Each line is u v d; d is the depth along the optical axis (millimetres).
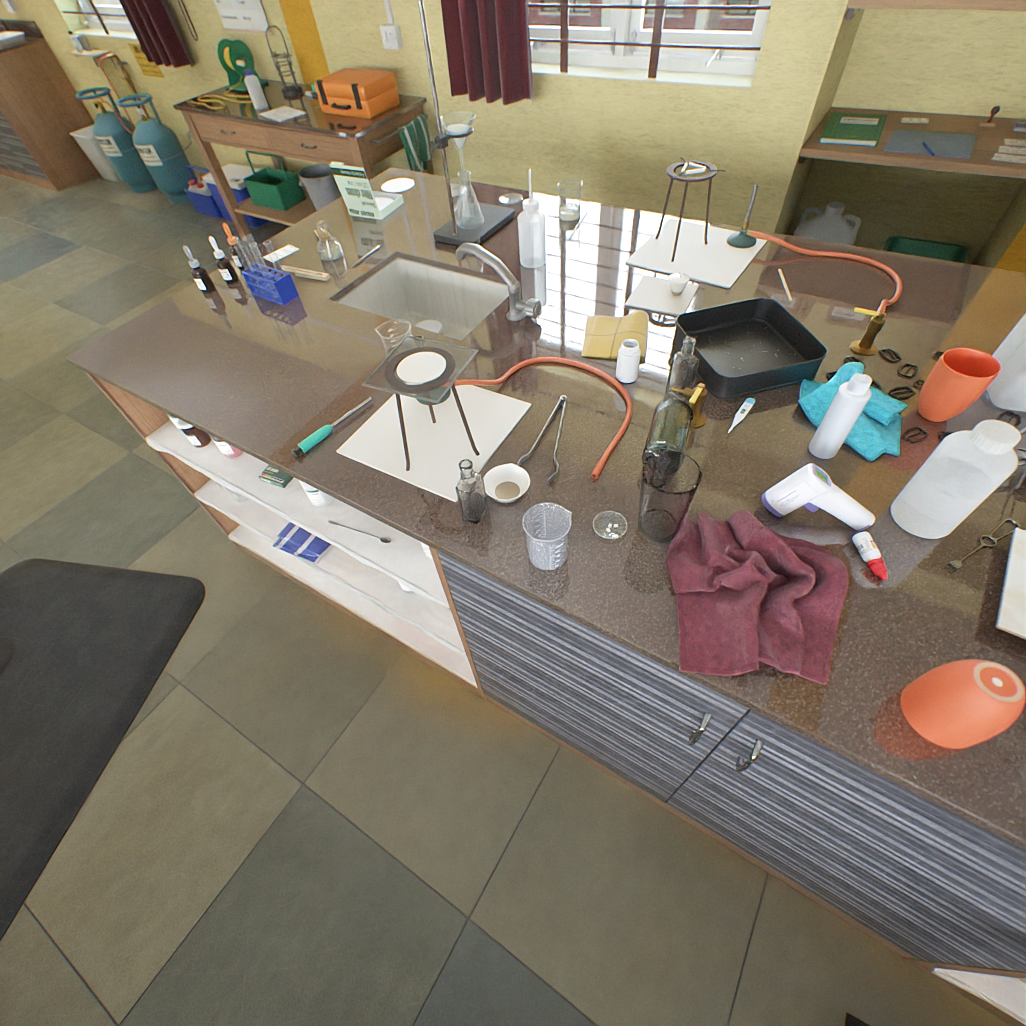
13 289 3639
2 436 2664
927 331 1191
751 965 1236
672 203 2646
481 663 1377
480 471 1034
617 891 1339
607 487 984
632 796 1466
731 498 946
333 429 1144
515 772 1527
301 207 3591
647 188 2660
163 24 3438
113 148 4298
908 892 932
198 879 1428
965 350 965
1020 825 623
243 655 1822
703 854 1372
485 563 903
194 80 3782
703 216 2612
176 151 4150
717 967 1238
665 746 1075
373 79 2736
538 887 1356
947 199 2509
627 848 1393
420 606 1497
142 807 1550
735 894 1317
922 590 810
